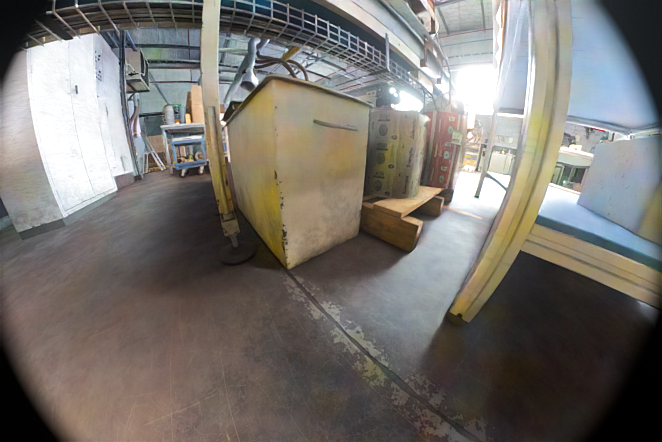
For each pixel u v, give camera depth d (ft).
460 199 3.240
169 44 12.810
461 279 1.044
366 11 1.324
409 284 1.059
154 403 0.305
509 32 0.638
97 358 0.332
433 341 0.655
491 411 0.292
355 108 1.130
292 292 1.012
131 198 3.181
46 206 1.093
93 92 2.077
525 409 0.233
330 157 1.132
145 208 2.427
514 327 0.590
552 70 0.215
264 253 1.398
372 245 1.549
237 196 2.274
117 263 0.993
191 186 4.182
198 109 7.444
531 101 0.304
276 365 0.584
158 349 0.516
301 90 0.814
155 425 0.238
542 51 0.205
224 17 0.794
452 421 0.314
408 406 0.407
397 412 0.394
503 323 0.638
